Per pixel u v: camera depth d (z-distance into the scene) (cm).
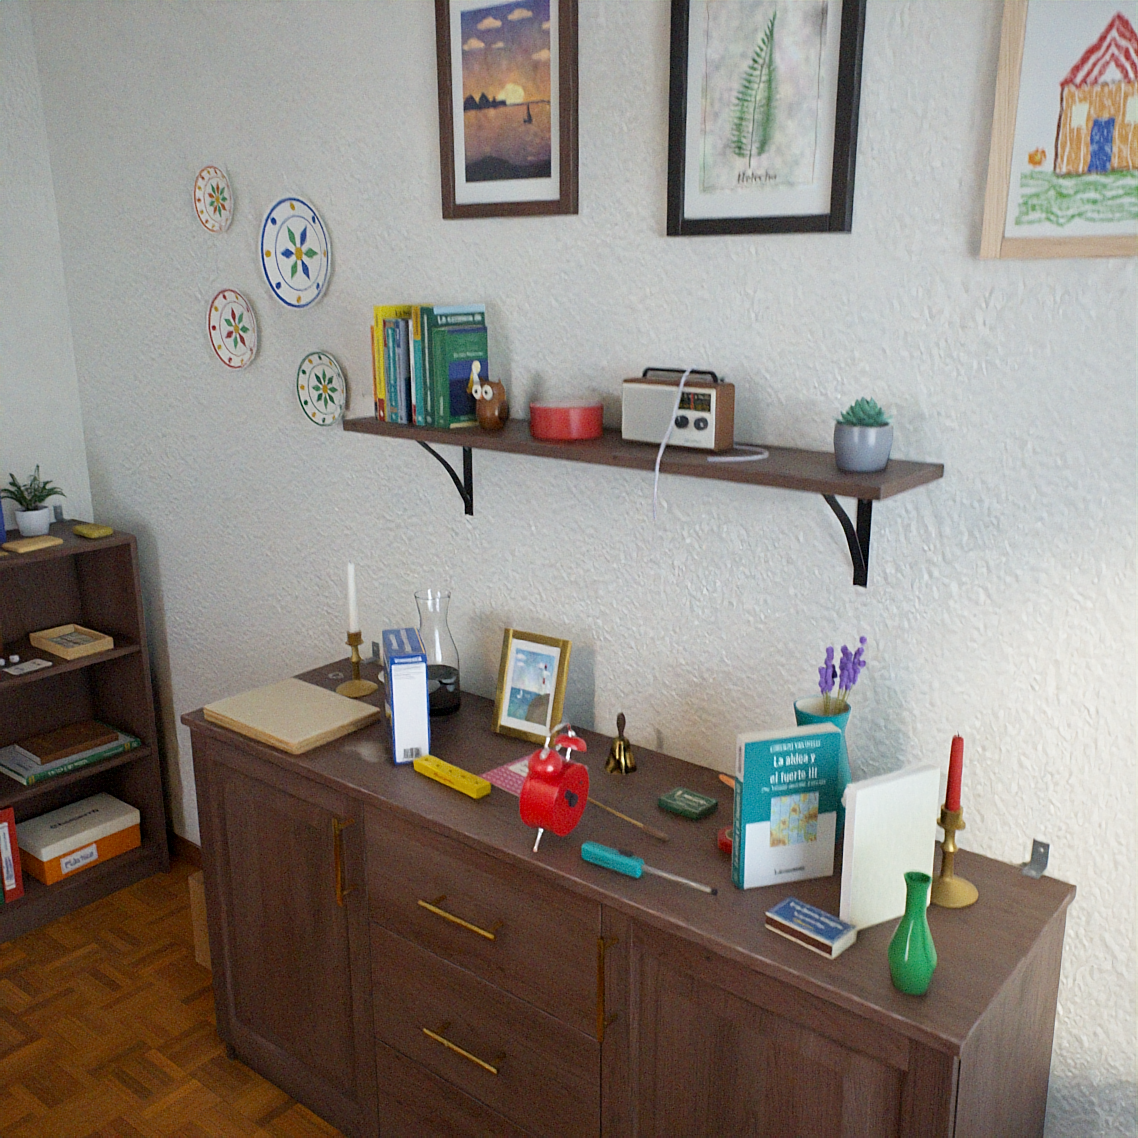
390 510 249.5
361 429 216.8
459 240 220.7
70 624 319.8
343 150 235.8
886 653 181.3
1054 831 170.1
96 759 311.1
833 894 164.5
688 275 190.1
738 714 201.8
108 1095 243.7
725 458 172.1
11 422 309.7
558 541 220.3
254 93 249.6
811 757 163.6
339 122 234.9
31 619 318.5
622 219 196.1
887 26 161.9
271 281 256.5
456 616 243.0
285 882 221.4
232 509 287.2
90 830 314.8
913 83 161.1
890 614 179.5
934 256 164.0
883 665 182.1
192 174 269.3
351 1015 217.3
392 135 226.2
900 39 161.1
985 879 168.6
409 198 226.8
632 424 187.8
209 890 240.3
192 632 310.9
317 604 273.0
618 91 191.5
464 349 207.3
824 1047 148.5
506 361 219.4
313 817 211.6
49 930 303.2
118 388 309.1
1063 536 160.6
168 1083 246.8
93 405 319.0
